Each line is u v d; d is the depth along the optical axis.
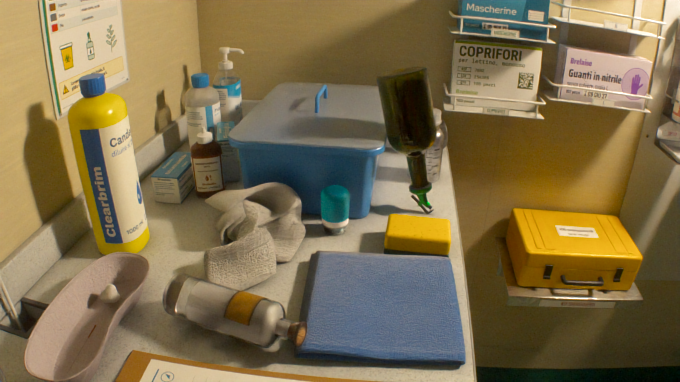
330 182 0.742
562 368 1.410
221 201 0.714
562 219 1.111
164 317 0.553
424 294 0.577
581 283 0.971
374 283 0.595
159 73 0.948
